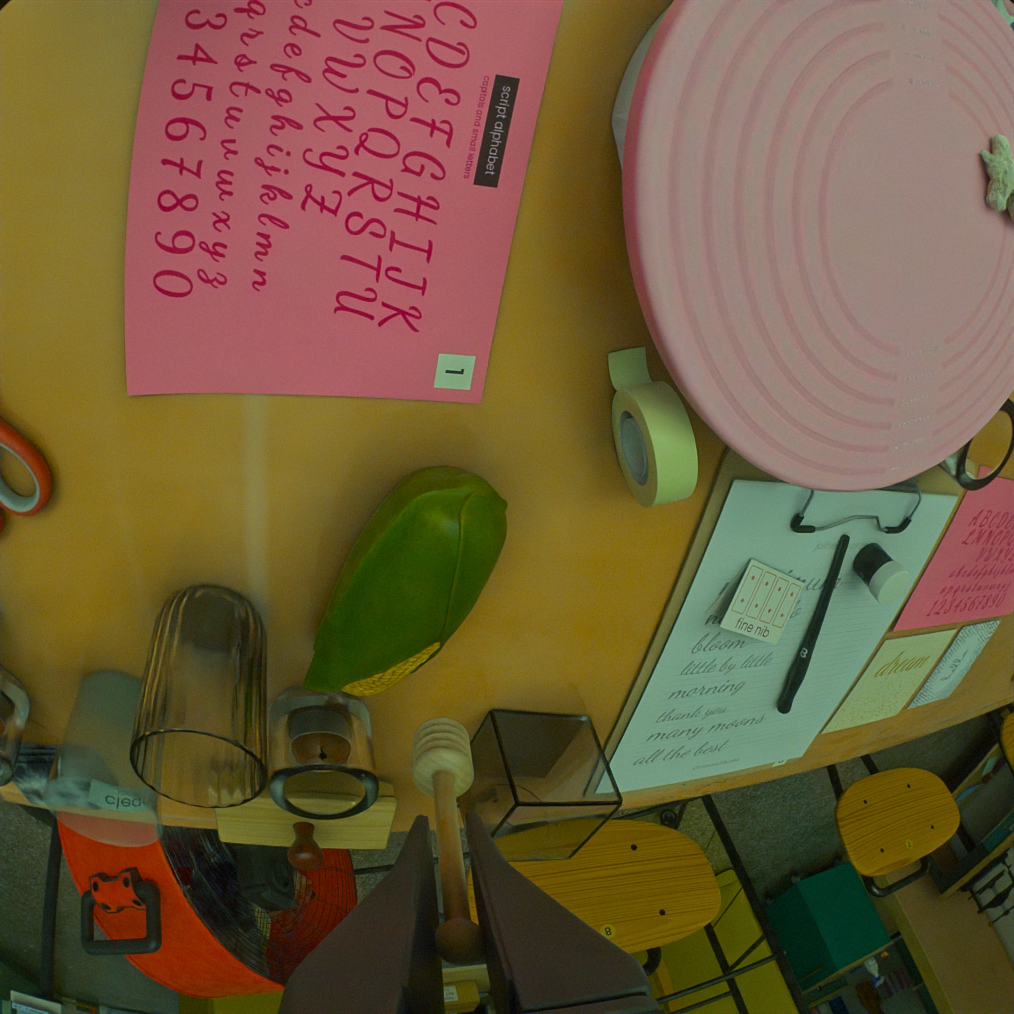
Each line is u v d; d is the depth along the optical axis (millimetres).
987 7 144
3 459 246
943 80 170
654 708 457
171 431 267
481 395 293
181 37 167
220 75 183
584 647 408
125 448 264
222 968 729
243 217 222
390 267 250
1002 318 247
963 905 2861
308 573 329
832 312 228
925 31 156
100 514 279
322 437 288
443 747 205
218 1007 1924
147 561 301
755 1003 2285
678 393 317
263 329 251
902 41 159
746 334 226
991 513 449
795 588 413
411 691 397
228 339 249
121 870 715
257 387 265
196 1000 2084
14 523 266
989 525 458
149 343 238
